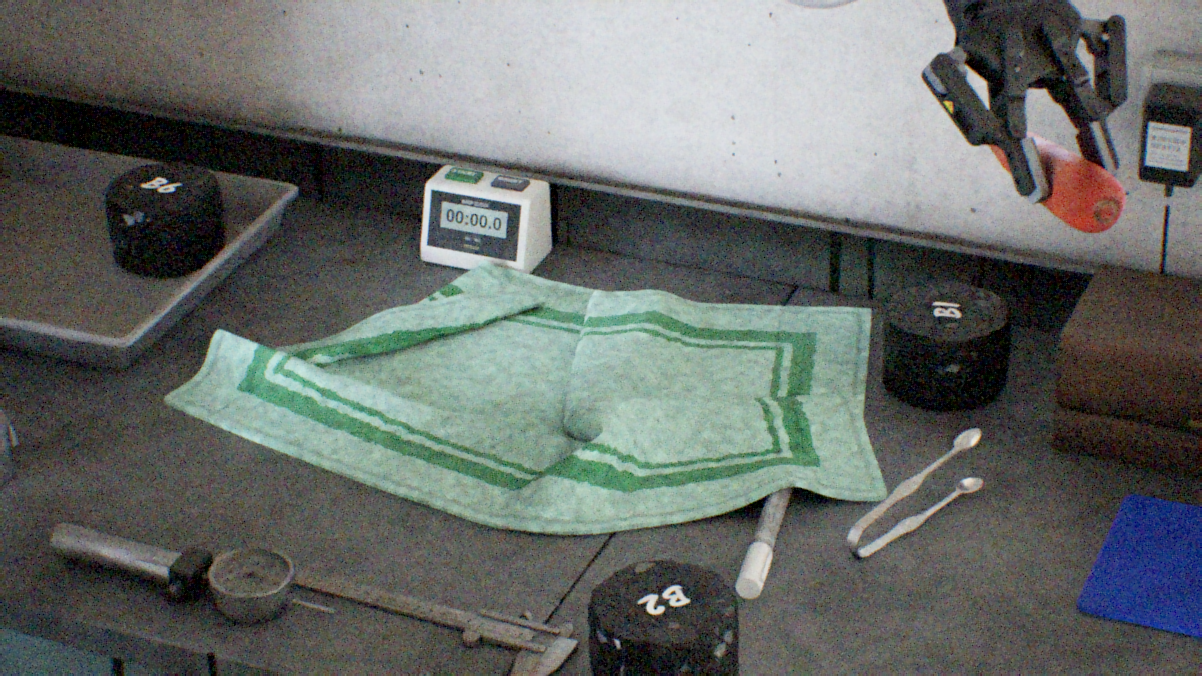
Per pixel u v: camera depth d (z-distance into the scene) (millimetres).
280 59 2370
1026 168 1605
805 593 1834
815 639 1787
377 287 2238
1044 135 2100
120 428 2049
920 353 2017
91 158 2391
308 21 2337
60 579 1873
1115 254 2125
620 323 2143
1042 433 2008
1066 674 1746
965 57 1619
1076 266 2113
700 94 2211
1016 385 2071
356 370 2109
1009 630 1791
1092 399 1951
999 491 1940
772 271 2222
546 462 1973
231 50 2387
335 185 2367
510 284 2217
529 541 1899
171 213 2226
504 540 1901
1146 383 1927
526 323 2169
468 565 1875
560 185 2268
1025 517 1909
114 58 2446
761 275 2229
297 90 2379
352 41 2328
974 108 1603
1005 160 1671
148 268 2252
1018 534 1891
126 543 1863
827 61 2147
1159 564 1846
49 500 1963
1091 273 2103
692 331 2145
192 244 2247
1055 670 1751
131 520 1936
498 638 1787
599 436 1932
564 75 2256
